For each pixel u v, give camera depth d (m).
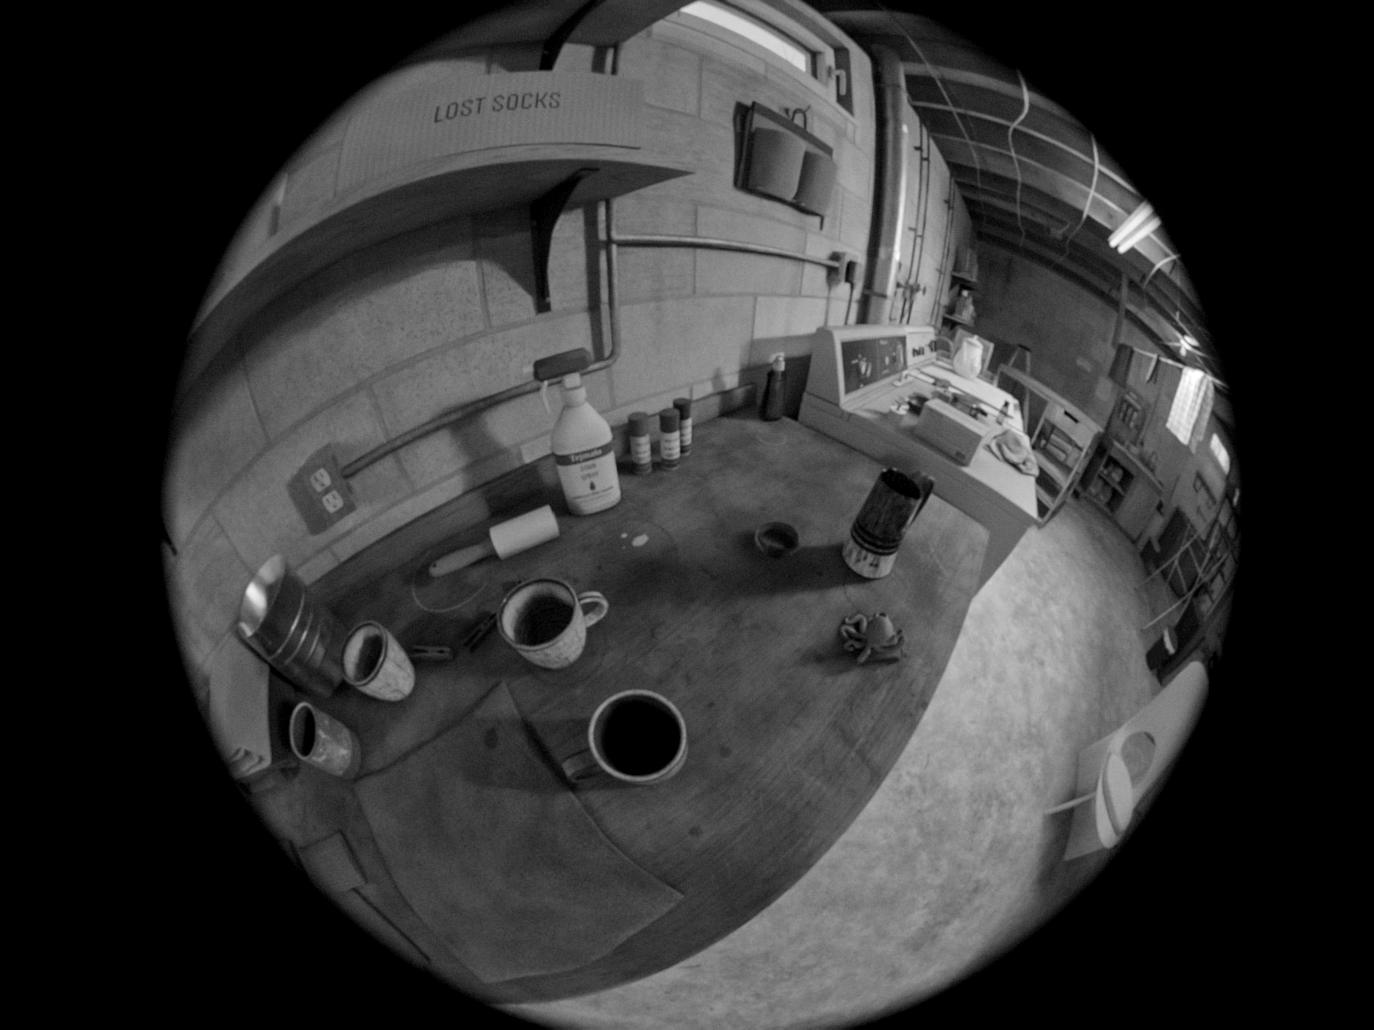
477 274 0.325
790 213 0.610
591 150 0.176
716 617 0.404
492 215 0.281
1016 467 0.632
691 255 0.540
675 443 0.601
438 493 0.451
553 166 0.180
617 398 0.622
